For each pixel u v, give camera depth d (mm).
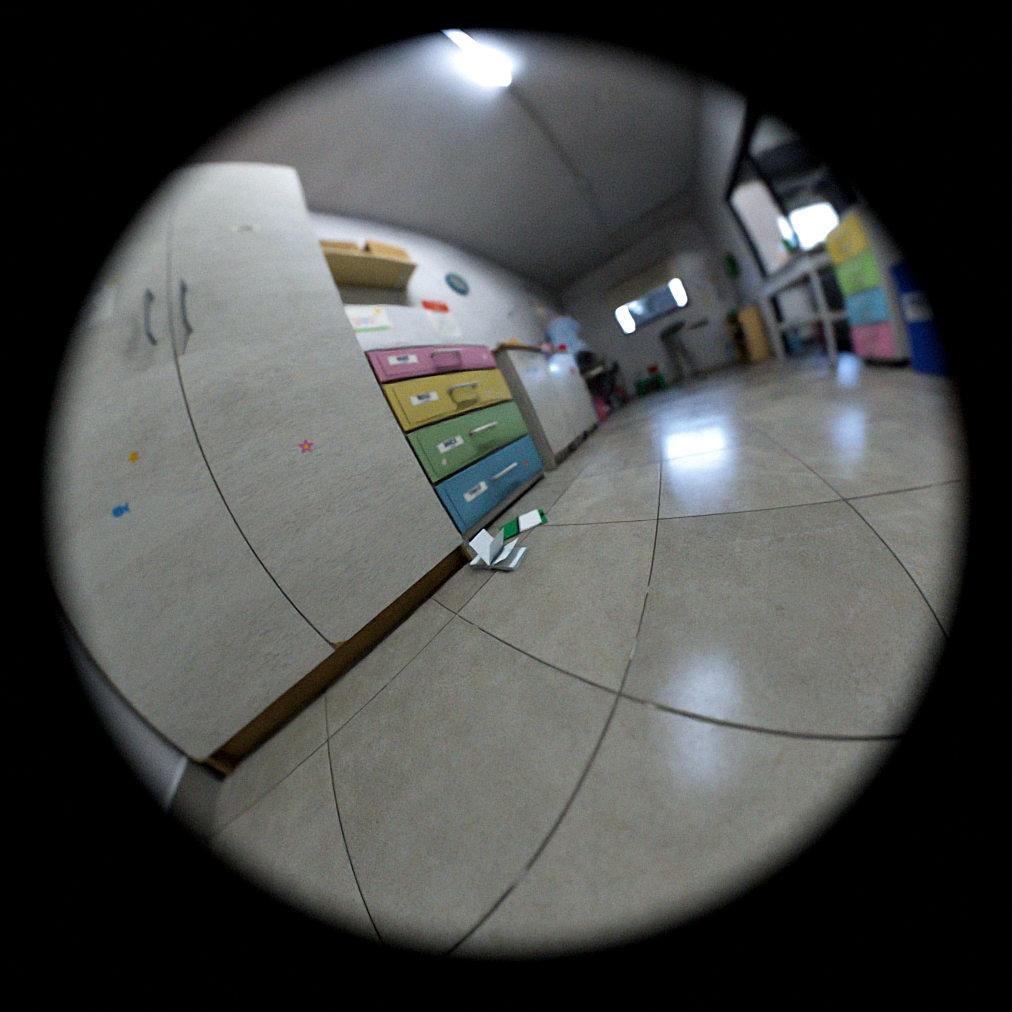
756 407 658
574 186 1117
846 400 284
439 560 609
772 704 86
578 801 102
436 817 109
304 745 204
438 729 222
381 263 856
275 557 324
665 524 418
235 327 253
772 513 259
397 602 549
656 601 277
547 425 1268
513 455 1065
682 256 1908
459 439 845
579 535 557
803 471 267
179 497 192
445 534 637
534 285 2797
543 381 1329
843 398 301
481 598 497
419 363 745
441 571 666
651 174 893
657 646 217
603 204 1382
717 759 80
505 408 1073
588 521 599
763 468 361
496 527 894
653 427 1173
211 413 240
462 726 220
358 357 491
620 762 122
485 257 1945
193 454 215
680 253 1896
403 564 532
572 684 228
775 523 241
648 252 2159
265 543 314
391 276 992
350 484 464
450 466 800
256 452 314
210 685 159
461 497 818
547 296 3086
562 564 482
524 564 554
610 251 2354
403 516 553
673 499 478
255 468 312
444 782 149
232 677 198
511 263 2204
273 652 276
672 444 794
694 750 99
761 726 78
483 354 1012
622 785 102
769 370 1088
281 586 322
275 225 247
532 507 913
